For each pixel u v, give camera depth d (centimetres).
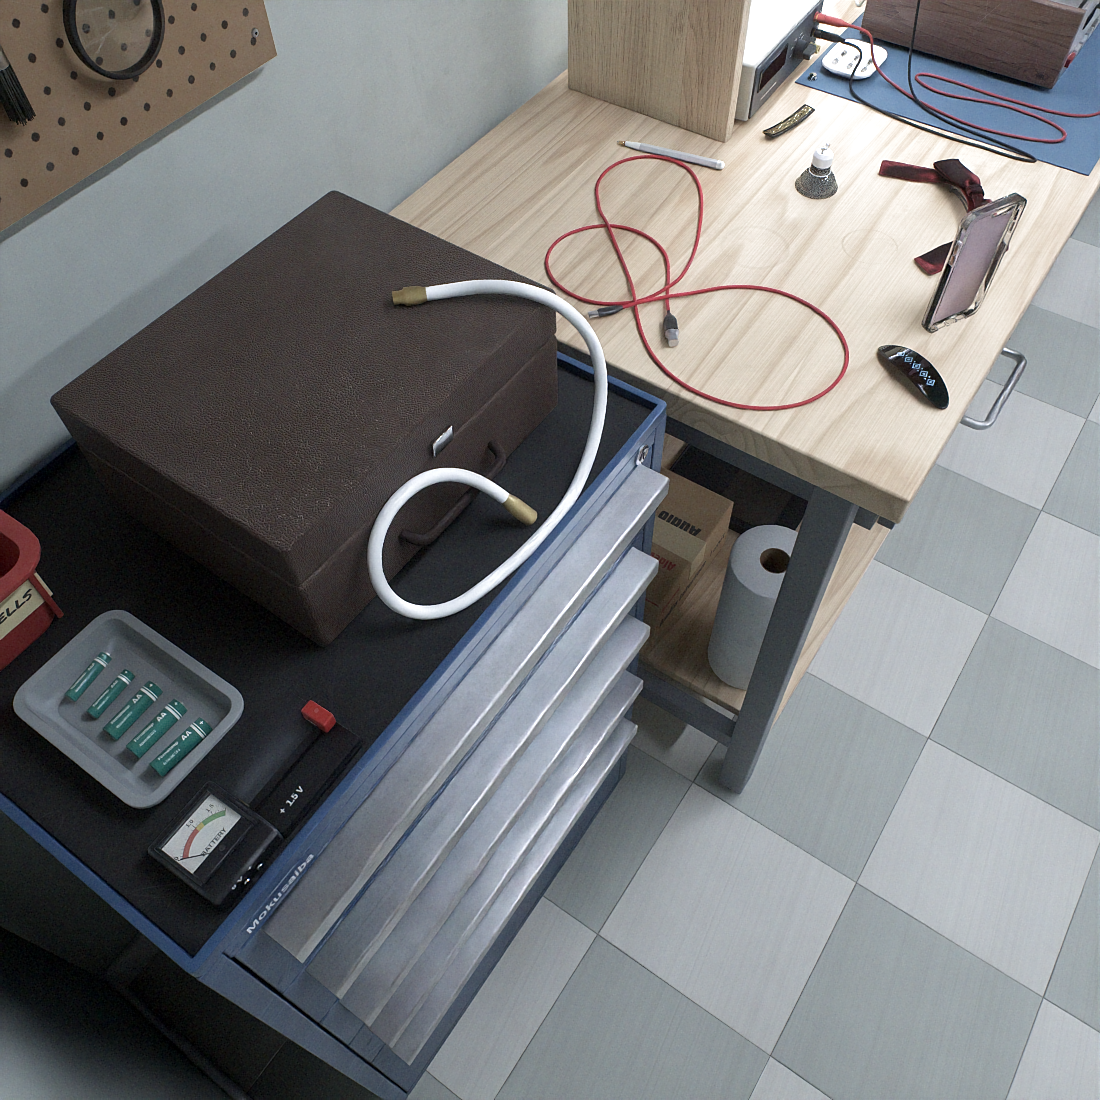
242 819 67.7
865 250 109.1
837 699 175.5
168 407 74.5
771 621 121.2
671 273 107.6
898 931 152.2
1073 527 196.4
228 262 99.7
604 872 158.5
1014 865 157.7
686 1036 144.3
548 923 154.1
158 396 75.2
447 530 85.3
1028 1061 141.5
